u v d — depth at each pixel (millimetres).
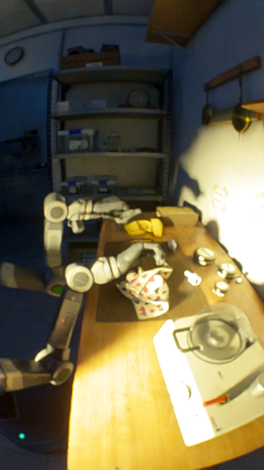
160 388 311
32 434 505
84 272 477
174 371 305
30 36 1005
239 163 653
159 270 563
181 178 1423
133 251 531
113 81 1406
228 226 775
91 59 1041
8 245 2523
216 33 534
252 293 554
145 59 1321
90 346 395
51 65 1254
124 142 1707
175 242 841
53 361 467
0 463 360
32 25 919
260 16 239
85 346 393
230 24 407
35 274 658
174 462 171
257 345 308
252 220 601
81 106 1508
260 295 547
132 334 433
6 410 504
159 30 764
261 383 211
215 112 728
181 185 1431
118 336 426
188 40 858
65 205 517
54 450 572
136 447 201
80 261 1827
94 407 268
